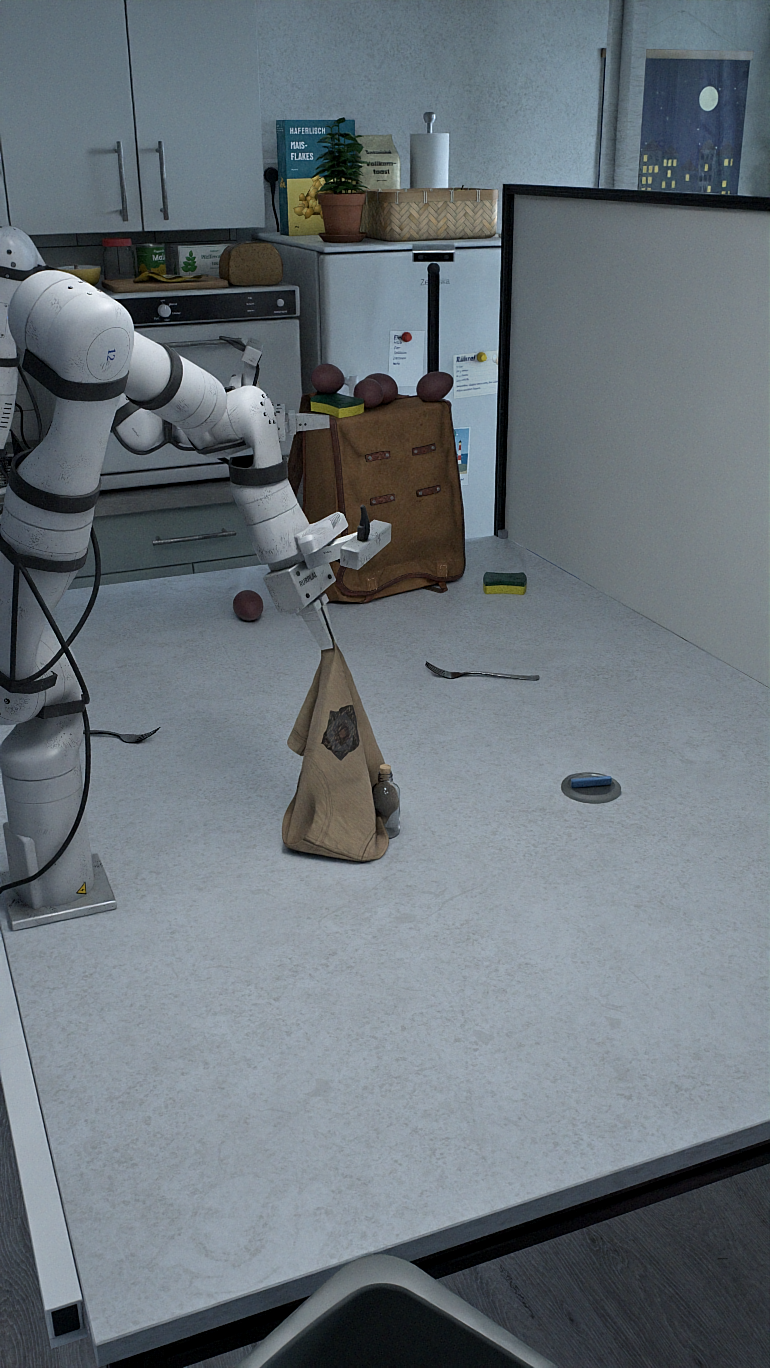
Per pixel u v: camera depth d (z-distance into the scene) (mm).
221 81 2890
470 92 3456
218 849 1679
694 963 1438
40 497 1275
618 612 2511
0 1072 1283
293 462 2562
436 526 2608
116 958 1456
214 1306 1021
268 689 2171
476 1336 889
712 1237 2063
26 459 1284
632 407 2412
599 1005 1370
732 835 1702
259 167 2992
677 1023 1341
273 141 3302
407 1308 927
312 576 1573
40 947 1477
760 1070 1272
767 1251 2036
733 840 1690
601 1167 1153
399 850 1673
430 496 2578
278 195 3357
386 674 2228
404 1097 1240
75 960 1453
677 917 1523
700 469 2243
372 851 1646
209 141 2927
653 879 1602
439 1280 1990
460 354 3075
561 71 3533
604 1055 1295
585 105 3597
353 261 2889
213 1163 1162
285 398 2966
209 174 2954
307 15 3222
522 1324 1915
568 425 2645
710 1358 1858
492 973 1424
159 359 1347
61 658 1447
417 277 2962
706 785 1834
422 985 1405
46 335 1189
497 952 1461
